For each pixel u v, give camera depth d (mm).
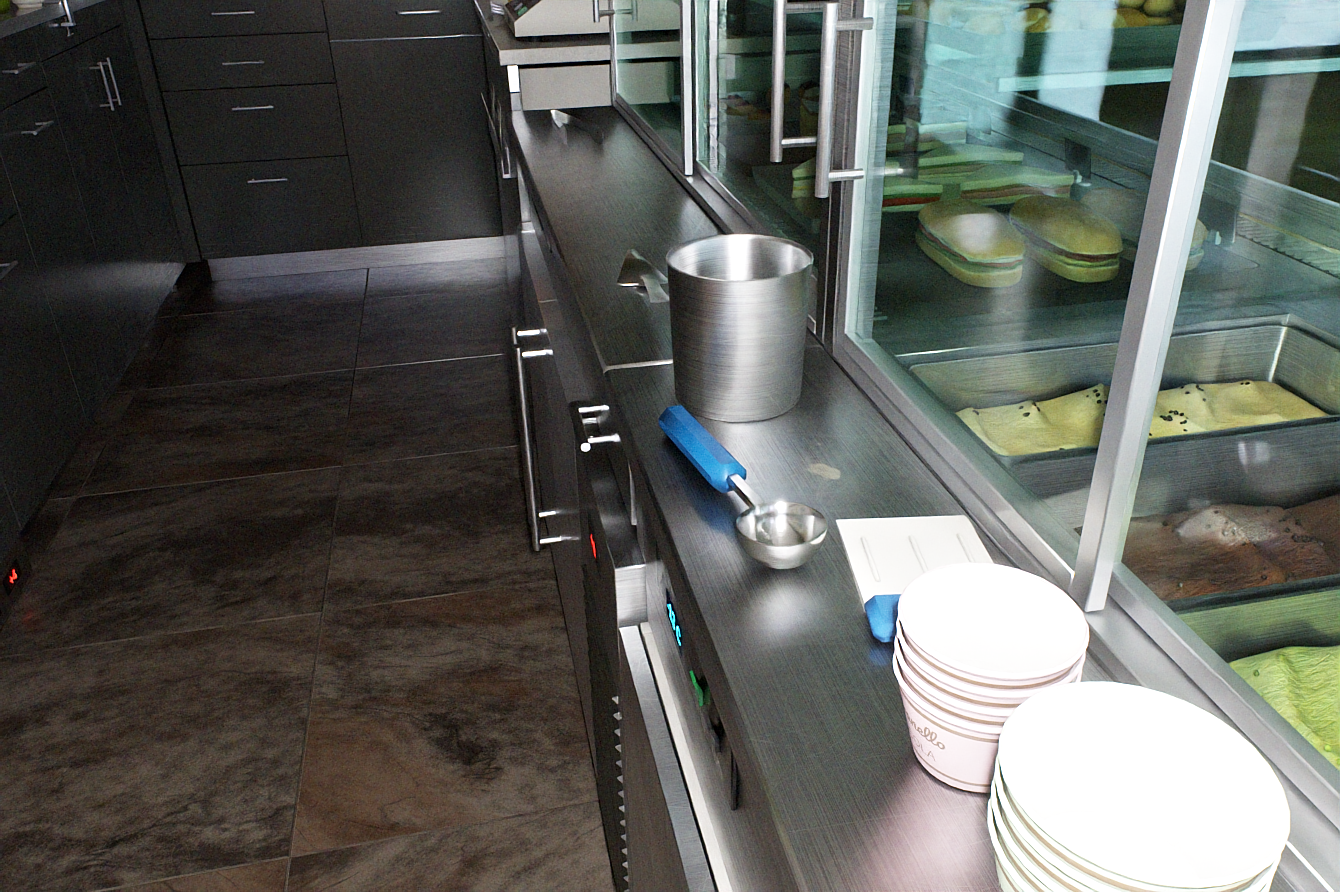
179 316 3499
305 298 3630
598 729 1301
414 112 3624
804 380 827
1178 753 379
